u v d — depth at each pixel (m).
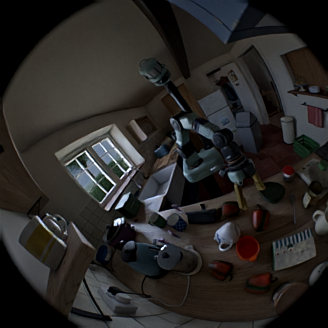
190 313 0.120
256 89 1.551
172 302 0.187
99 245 0.690
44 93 0.228
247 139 1.623
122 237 0.568
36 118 0.295
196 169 0.574
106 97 1.020
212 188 0.881
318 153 0.173
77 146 1.018
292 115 0.847
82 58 0.273
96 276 0.255
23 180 0.111
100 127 1.243
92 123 1.136
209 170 0.554
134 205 0.950
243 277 0.166
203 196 1.796
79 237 0.102
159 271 0.327
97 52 0.317
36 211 0.278
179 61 0.985
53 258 0.054
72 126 0.860
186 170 0.635
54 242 0.077
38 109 0.265
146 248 0.372
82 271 0.057
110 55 0.433
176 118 0.369
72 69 0.291
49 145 0.578
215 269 0.216
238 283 0.157
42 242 0.052
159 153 1.975
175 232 0.526
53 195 0.526
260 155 1.528
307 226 0.110
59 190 0.594
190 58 1.193
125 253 0.327
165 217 0.677
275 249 0.141
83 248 0.078
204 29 0.446
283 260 0.095
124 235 0.586
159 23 0.237
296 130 0.902
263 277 0.101
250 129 1.411
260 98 1.643
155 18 0.179
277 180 0.342
